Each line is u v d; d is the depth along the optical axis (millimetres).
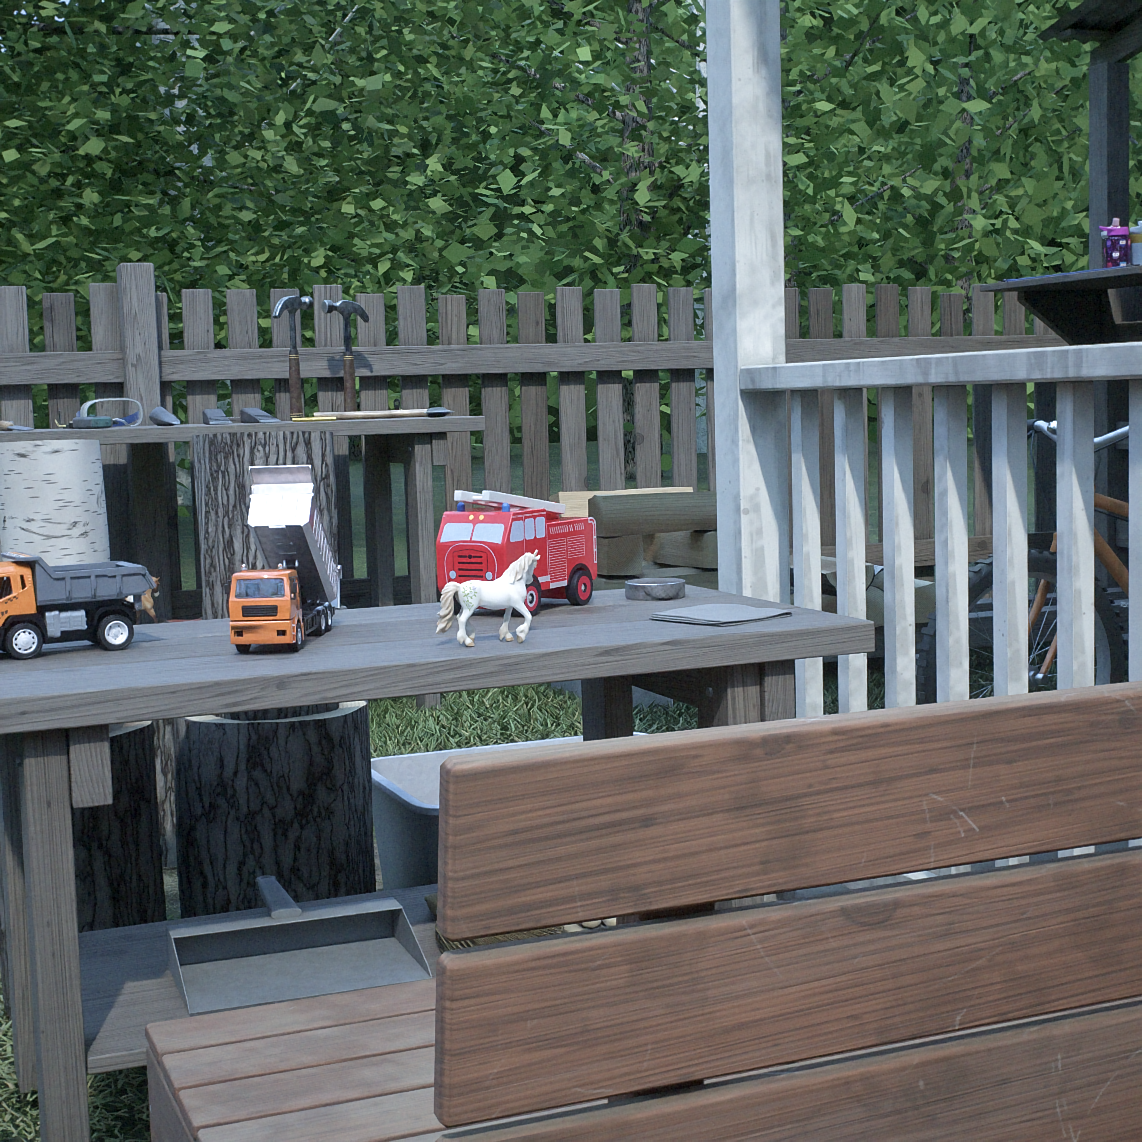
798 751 796
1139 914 902
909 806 828
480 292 5194
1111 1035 916
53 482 2327
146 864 2415
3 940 2410
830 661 4772
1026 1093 903
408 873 2663
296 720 2446
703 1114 827
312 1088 1512
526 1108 788
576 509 4749
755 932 812
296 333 4996
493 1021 770
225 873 2462
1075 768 861
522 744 2951
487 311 5206
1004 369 2121
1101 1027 912
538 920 766
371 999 1734
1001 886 862
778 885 810
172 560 4914
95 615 2027
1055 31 5691
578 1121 805
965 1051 882
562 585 2316
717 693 2094
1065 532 2079
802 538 2663
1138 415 1948
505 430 5257
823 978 834
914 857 836
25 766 1773
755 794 793
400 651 1965
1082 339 5679
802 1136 854
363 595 5090
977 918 861
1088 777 865
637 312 5389
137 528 4784
